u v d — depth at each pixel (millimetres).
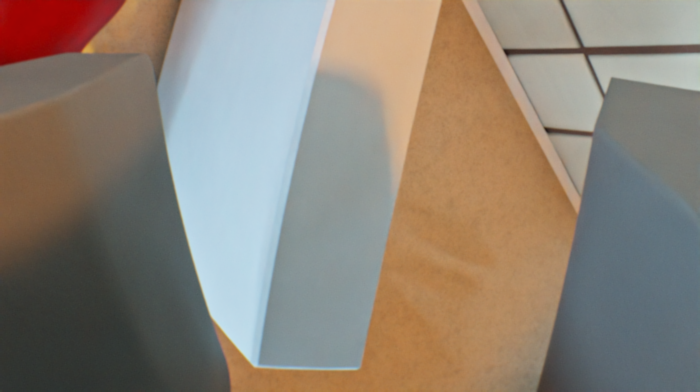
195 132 140
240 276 98
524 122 323
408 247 265
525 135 323
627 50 255
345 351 99
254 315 90
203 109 139
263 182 101
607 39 257
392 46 112
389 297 255
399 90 113
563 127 316
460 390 281
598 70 272
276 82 109
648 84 59
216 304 103
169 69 181
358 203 105
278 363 89
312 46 102
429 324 270
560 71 290
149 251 52
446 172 283
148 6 190
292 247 95
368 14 109
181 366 54
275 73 111
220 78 136
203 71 149
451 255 283
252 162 107
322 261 98
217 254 108
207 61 148
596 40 261
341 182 103
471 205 294
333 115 103
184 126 149
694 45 229
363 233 105
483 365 293
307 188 98
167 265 58
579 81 285
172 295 57
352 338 101
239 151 113
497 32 302
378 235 107
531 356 321
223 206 112
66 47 127
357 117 106
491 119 306
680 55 236
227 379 75
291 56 108
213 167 123
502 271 307
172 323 55
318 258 98
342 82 104
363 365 241
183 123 150
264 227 96
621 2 239
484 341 295
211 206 117
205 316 71
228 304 99
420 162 273
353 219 104
